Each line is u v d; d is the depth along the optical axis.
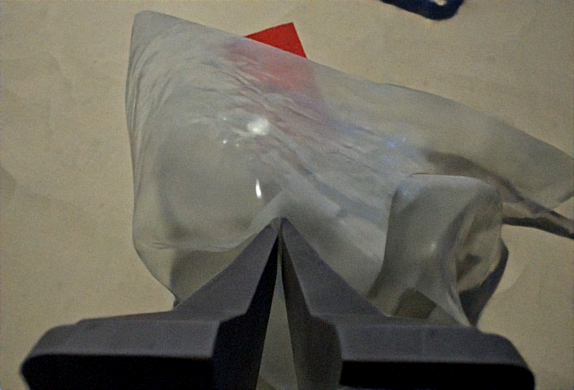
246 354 0.076
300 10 0.343
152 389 0.050
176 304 0.250
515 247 0.264
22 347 0.241
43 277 0.257
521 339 0.242
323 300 0.076
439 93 0.310
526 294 0.252
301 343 0.085
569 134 0.296
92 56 0.325
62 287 0.255
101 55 0.325
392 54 0.325
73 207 0.275
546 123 0.300
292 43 0.312
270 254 0.098
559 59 0.322
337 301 0.076
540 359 0.238
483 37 0.331
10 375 0.236
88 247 0.264
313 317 0.069
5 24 0.338
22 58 0.324
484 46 0.327
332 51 0.326
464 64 0.321
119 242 0.266
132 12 0.342
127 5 0.346
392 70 0.318
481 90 0.311
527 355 0.239
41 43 0.330
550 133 0.296
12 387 0.233
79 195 0.278
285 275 0.108
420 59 0.323
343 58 0.323
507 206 0.275
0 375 0.236
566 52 0.325
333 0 0.347
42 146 0.293
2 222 0.271
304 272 0.088
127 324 0.050
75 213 0.273
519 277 0.256
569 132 0.297
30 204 0.276
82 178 0.283
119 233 0.268
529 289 0.253
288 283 0.102
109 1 0.347
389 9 0.343
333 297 0.077
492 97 0.308
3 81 0.315
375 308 0.074
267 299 0.101
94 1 0.347
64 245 0.265
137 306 0.250
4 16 0.341
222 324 0.053
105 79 0.316
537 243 0.265
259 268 0.089
